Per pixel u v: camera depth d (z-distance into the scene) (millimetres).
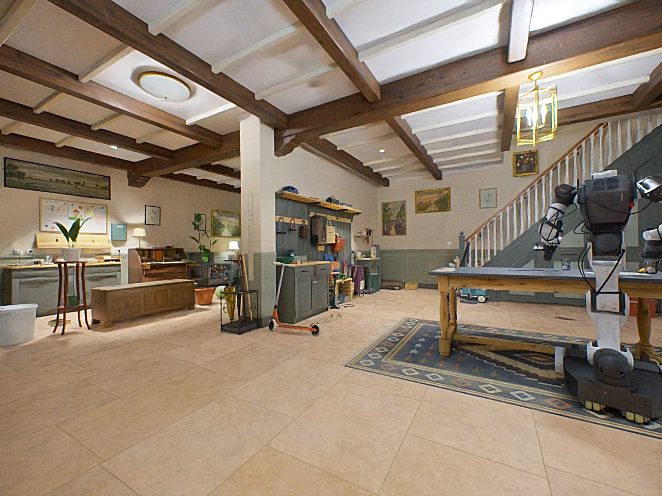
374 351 2728
